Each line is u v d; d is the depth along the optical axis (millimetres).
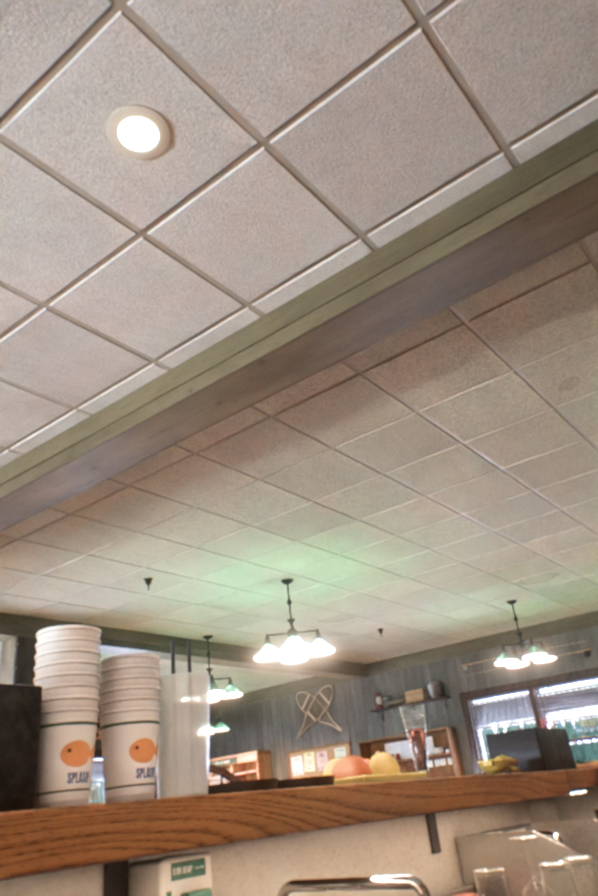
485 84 2354
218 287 3100
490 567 7435
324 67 2239
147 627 8147
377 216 2819
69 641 890
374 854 1543
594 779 2025
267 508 5378
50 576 6233
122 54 2137
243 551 6185
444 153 2582
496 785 1552
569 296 3420
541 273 3243
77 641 894
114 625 7911
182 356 3519
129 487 4791
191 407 3552
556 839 1867
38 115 2286
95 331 3283
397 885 1087
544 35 2229
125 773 883
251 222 2776
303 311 3138
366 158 2563
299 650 6668
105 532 5459
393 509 5671
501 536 6560
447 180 2695
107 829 795
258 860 1282
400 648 10877
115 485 4744
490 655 10557
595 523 6499
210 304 3188
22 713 810
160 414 3581
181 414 3602
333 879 1155
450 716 10655
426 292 2939
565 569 7797
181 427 3720
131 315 3199
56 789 823
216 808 924
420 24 2158
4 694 802
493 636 10603
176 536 5697
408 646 10801
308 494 5222
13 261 2835
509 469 5199
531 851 1703
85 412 3899
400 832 1644
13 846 711
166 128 2362
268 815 992
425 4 2102
